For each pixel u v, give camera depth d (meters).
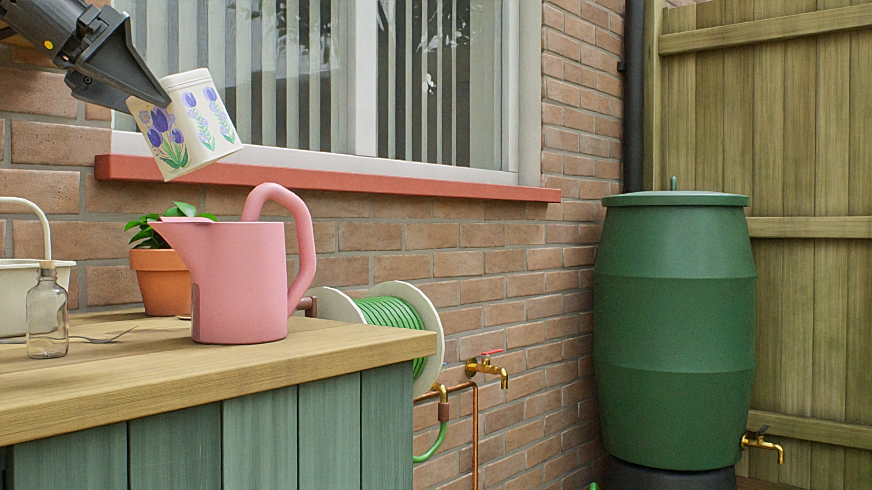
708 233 2.184
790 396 2.559
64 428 0.606
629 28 2.720
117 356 0.795
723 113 2.682
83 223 1.200
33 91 1.135
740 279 2.194
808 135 2.508
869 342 2.408
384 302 1.496
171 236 0.859
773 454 2.591
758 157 2.612
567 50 2.441
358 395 0.906
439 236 1.927
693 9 2.736
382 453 0.941
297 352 0.824
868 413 2.412
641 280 2.211
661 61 2.803
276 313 0.898
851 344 2.443
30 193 1.134
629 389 2.251
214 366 0.740
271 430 0.802
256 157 1.578
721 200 2.190
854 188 2.431
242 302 0.870
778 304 2.574
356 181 1.620
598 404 2.657
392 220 1.788
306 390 0.840
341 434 0.885
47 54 0.673
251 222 0.877
